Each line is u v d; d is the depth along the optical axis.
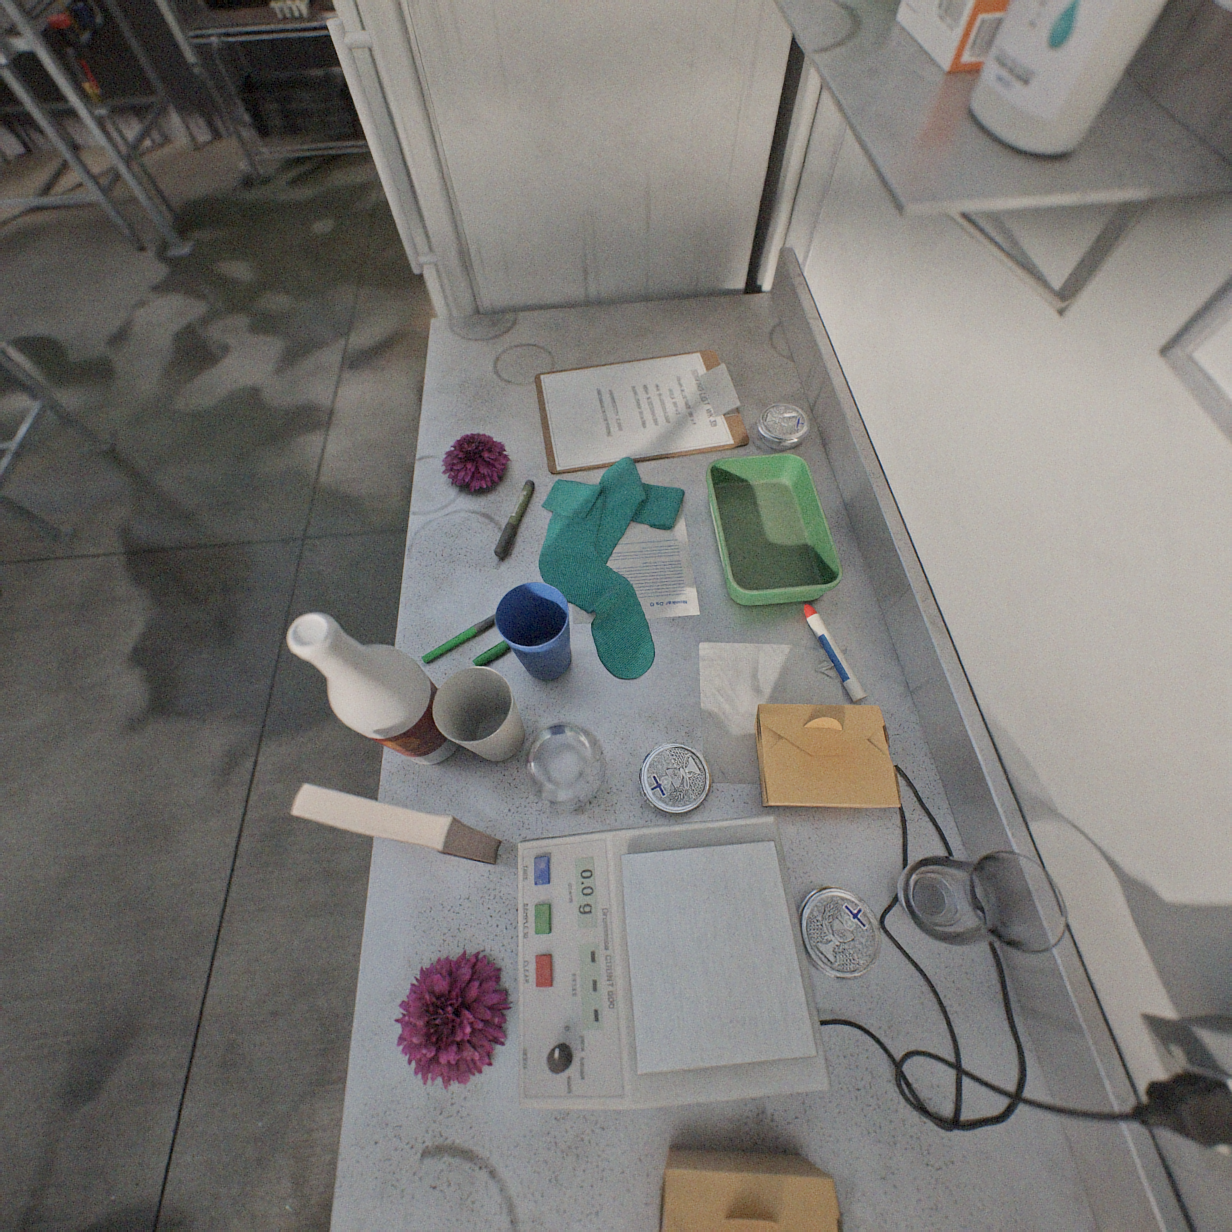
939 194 0.306
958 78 0.372
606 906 0.516
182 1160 1.156
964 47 0.364
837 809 0.598
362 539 1.889
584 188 0.922
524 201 0.932
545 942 0.520
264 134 2.913
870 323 0.721
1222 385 0.320
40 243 2.796
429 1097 0.494
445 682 0.544
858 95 0.364
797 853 0.579
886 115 0.350
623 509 0.776
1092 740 0.439
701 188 0.937
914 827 0.588
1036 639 0.488
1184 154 0.319
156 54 2.945
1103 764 0.431
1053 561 0.462
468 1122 0.485
